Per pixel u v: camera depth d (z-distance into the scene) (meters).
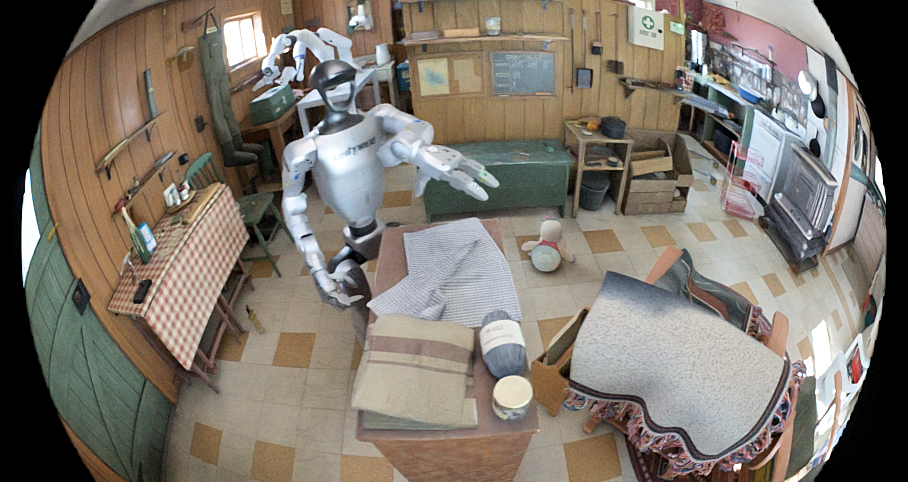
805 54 1.136
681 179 2.188
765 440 0.319
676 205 2.336
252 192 2.530
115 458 0.494
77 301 0.616
